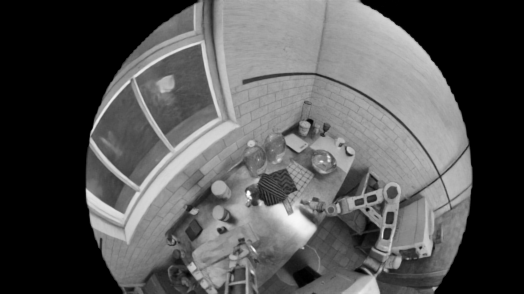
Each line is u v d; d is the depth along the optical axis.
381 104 0.523
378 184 0.780
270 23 0.169
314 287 0.339
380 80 0.383
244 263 0.243
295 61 0.502
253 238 0.628
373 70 0.361
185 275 0.474
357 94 0.631
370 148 0.879
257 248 0.600
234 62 0.299
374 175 0.941
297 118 1.097
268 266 0.544
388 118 0.550
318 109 1.031
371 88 0.497
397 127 0.523
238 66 0.330
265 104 0.651
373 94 0.522
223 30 0.118
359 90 0.591
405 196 0.690
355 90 0.614
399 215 0.786
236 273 0.211
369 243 1.161
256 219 0.693
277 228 0.671
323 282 0.347
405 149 0.554
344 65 0.499
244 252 0.292
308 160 0.953
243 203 0.741
